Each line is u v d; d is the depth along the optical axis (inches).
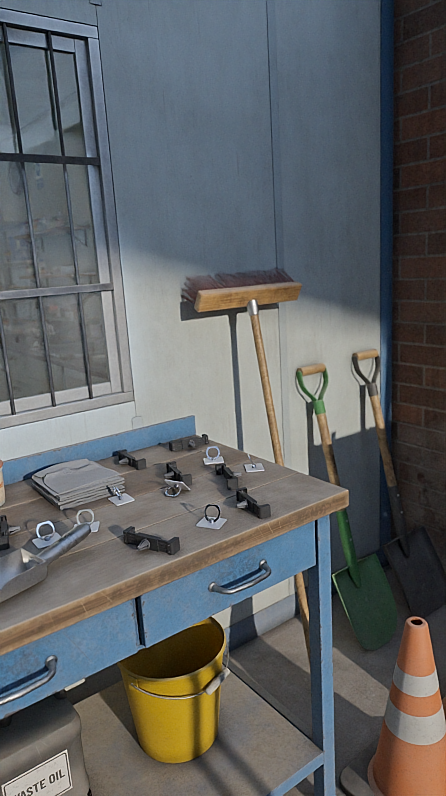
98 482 52.65
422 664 55.19
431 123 81.92
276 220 76.41
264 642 84.71
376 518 99.40
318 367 83.66
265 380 70.93
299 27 74.02
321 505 48.74
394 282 91.85
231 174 71.23
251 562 46.48
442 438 90.06
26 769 46.92
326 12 76.27
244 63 69.94
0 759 45.59
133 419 68.12
